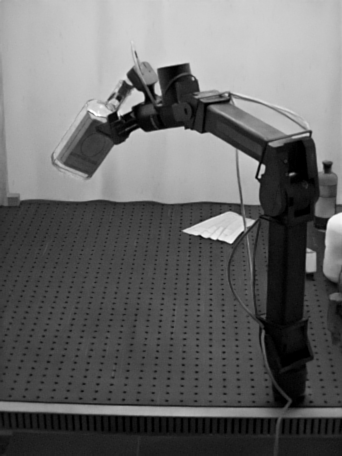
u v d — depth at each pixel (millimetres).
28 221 2494
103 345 1888
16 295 2093
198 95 1714
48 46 2477
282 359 1696
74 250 2320
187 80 1772
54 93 2523
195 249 2322
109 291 2112
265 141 1553
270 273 1644
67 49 2476
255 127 1617
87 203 2613
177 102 1770
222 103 1703
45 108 2543
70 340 1907
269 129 1614
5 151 2560
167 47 2454
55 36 2465
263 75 2474
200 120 1706
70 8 2436
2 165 2555
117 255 2291
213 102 1696
